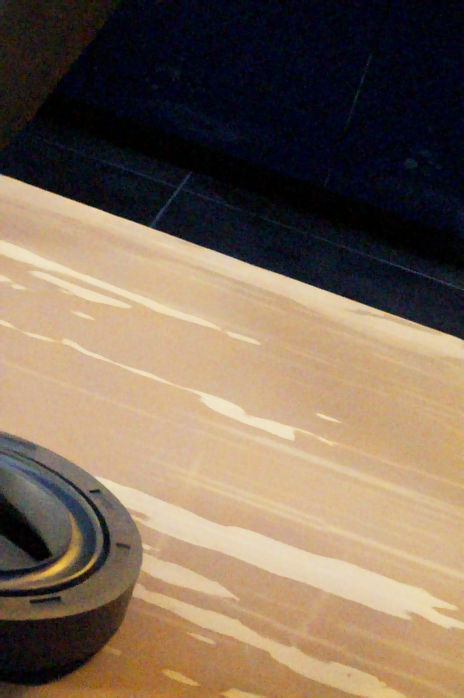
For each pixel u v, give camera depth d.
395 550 0.213
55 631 0.165
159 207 2.734
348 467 0.230
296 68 2.788
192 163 2.985
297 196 2.999
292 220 2.876
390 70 2.764
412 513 0.224
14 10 0.094
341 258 2.780
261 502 0.214
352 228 2.934
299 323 0.271
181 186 2.863
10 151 2.756
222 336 0.257
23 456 0.191
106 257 0.271
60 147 2.849
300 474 0.224
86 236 0.276
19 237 0.267
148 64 2.825
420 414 0.253
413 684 0.187
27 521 0.187
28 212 0.278
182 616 0.185
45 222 0.276
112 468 0.210
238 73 2.806
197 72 2.816
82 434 0.216
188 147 2.900
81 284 0.258
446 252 2.937
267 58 2.790
